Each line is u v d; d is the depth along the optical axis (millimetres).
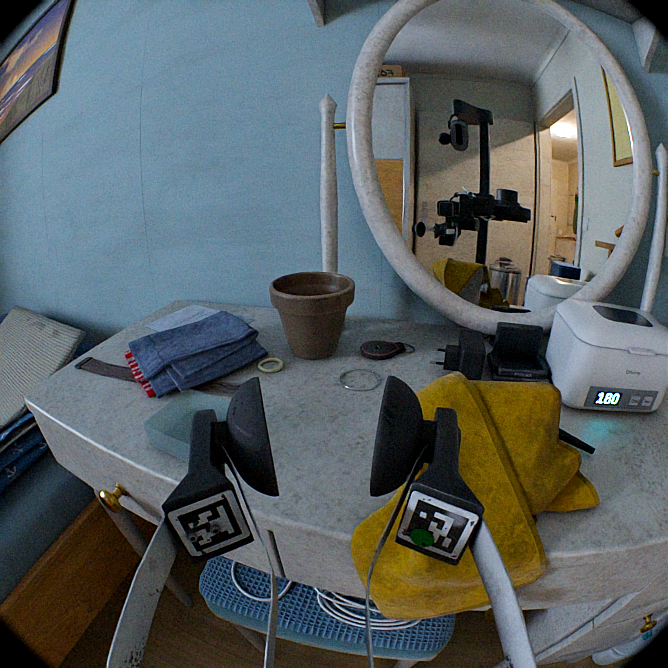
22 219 855
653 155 349
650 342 282
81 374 431
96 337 916
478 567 69
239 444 94
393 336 544
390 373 444
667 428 279
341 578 271
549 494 210
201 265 695
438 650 334
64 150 683
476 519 70
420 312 604
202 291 721
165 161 620
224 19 458
